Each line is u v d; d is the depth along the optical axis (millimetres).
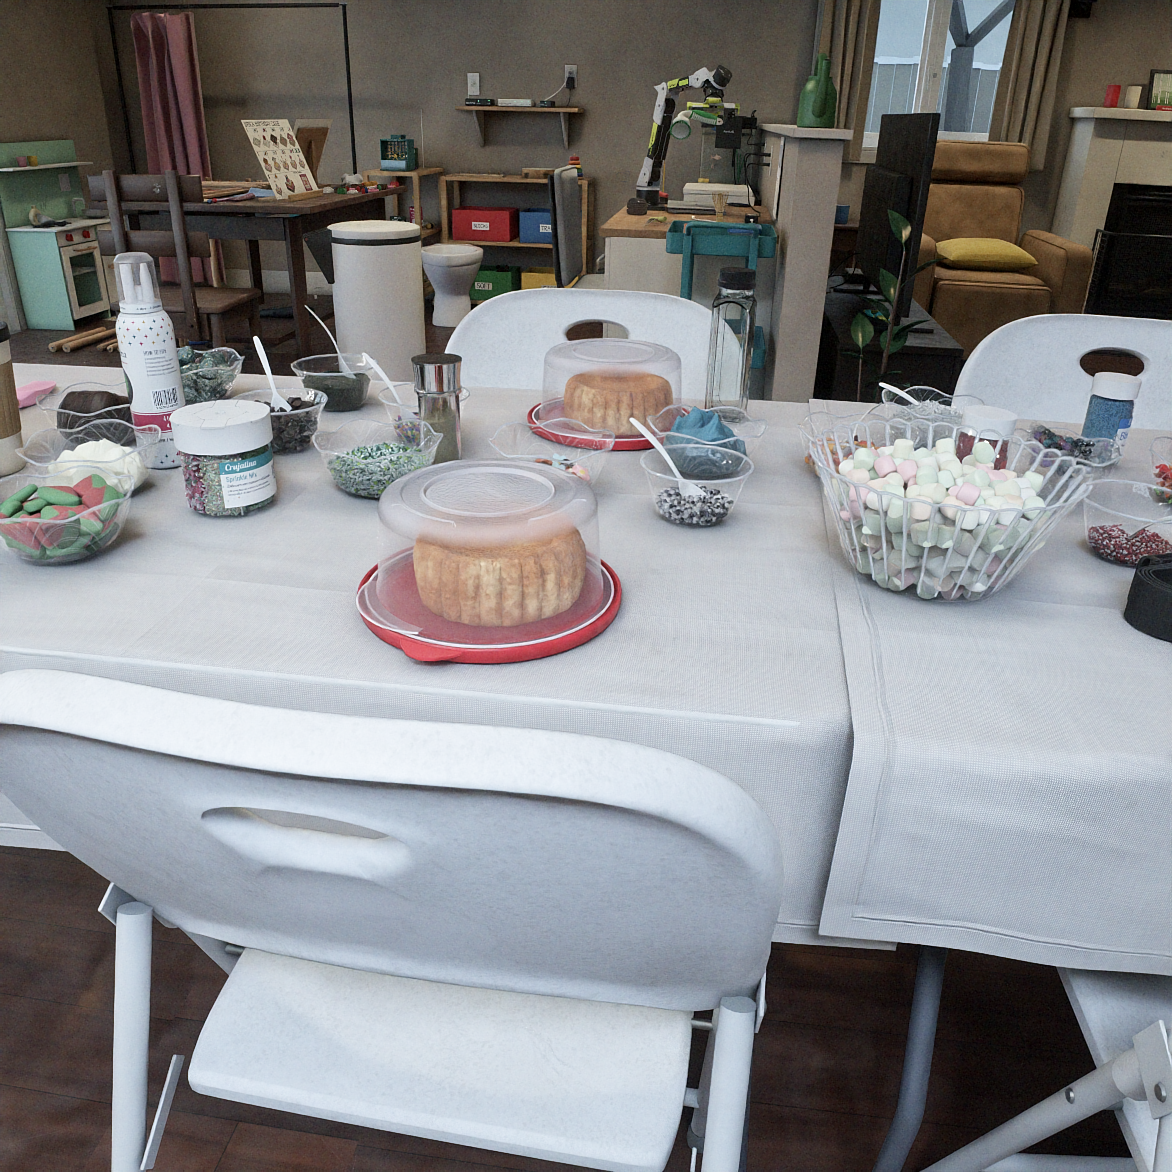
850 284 3803
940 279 4497
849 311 3258
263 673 646
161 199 3171
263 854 474
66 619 701
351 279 3520
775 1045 1244
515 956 549
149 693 429
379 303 3552
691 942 543
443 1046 750
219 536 843
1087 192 5013
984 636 706
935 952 908
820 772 622
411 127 5643
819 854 661
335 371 1231
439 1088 715
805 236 2675
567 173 3704
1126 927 644
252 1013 765
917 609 743
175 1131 1112
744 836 444
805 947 1395
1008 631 715
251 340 3719
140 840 518
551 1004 785
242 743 408
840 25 4998
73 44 5264
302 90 5626
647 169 3795
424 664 657
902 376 2840
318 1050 741
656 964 574
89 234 5087
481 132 5548
